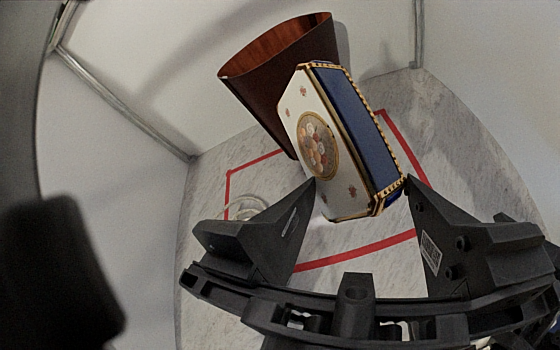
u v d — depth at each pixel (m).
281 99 0.132
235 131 0.766
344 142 0.094
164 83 0.497
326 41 0.323
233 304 0.064
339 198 0.112
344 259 0.384
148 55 0.394
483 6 0.163
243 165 0.663
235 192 0.615
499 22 0.151
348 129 0.093
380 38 0.486
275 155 0.620
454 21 0.277
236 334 0.379
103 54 0.312
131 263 0.414
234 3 0.351
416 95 0.506
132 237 0.453
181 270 0.553
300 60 0.304
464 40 0.286
